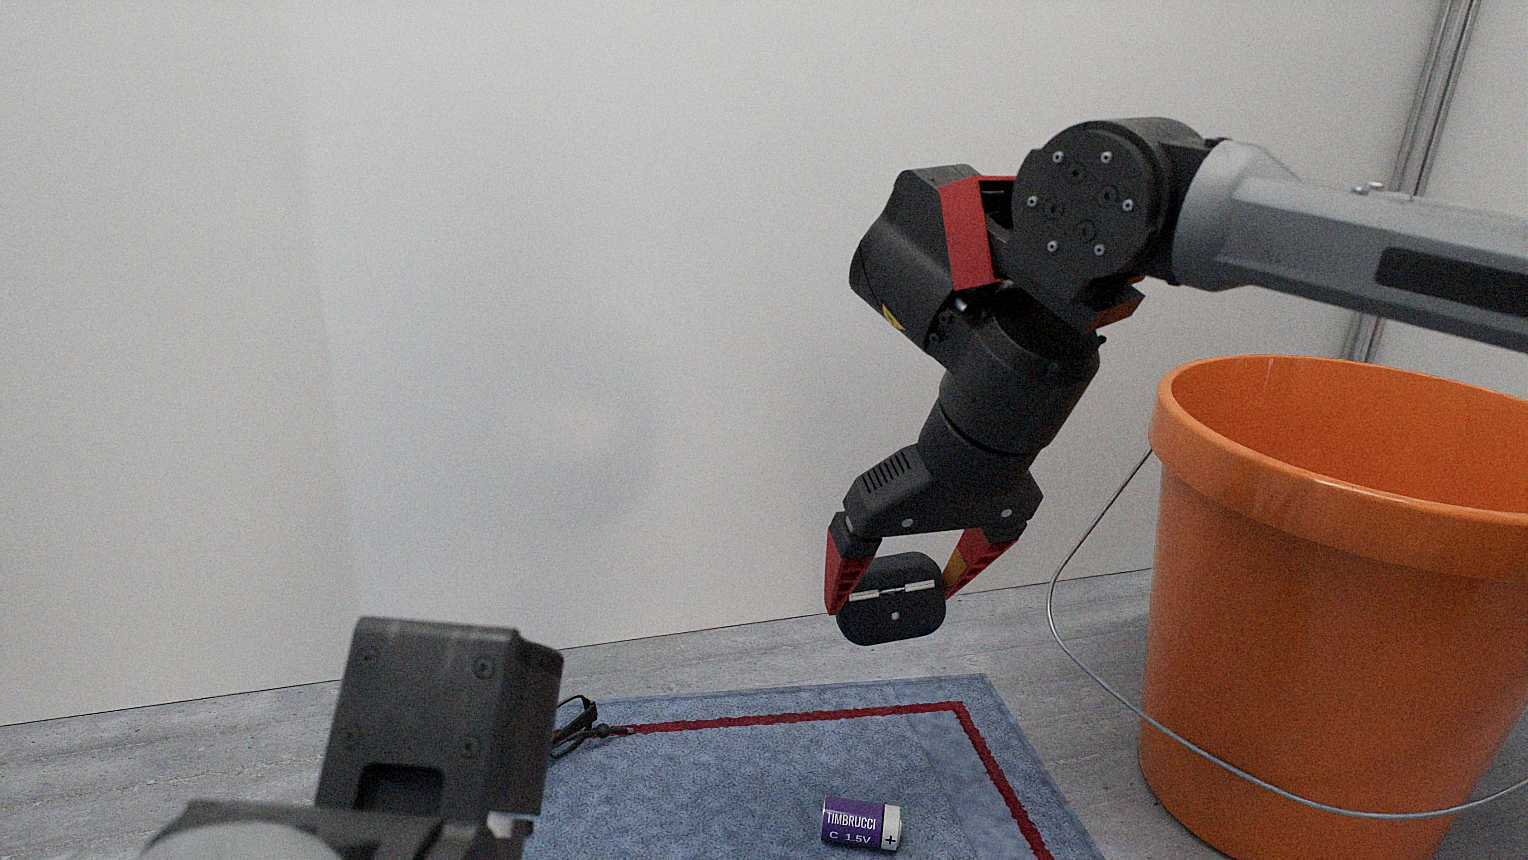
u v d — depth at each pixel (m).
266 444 0.679
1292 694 0.567
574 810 0.645
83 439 0.643
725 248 0.728
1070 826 0.654
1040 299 0.415
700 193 0.707
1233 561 0.569
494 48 0.631
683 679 0.786
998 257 0.423
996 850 0.632
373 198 0.642
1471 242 0.311
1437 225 0.319
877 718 0.747
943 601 0.582
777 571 0.851
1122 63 0.771
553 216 0.681
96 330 0.621
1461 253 0.313
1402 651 0.528
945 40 0.720
